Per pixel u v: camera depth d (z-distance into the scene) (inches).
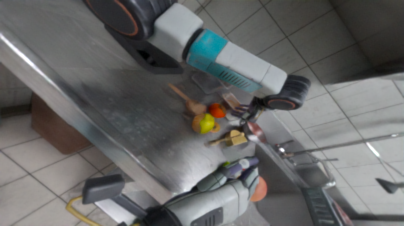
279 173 29.72
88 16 13.48
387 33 16.03
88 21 13.05
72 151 28.49
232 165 7.62
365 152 28.35
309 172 34.04
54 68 8.40
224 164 14.51
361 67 22.53
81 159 32.09
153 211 5.29
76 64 9.60
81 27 11.97
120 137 8.30
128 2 5.89
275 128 31.69
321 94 26.23
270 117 30.87
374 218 34.87
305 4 21.35
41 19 9.69
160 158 10.00
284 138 32.08
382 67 19.99
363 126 26.31
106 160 35.52
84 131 8.55
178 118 14.22
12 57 7.37
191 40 8.04
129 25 7.14
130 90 11.76
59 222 24.81
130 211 4.73
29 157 26.72
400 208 31.33
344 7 18.58
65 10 11.79
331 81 24.75
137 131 9.94
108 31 14.25
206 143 15.18
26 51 7.39
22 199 23.49
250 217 13.24
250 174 7.60
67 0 12.68
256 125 27.91
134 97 11.62
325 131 29.10
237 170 7.52
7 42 7.05
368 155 28.42
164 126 12.14
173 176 9.90
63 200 26.67
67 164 29.93
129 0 5.83
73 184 28.82
